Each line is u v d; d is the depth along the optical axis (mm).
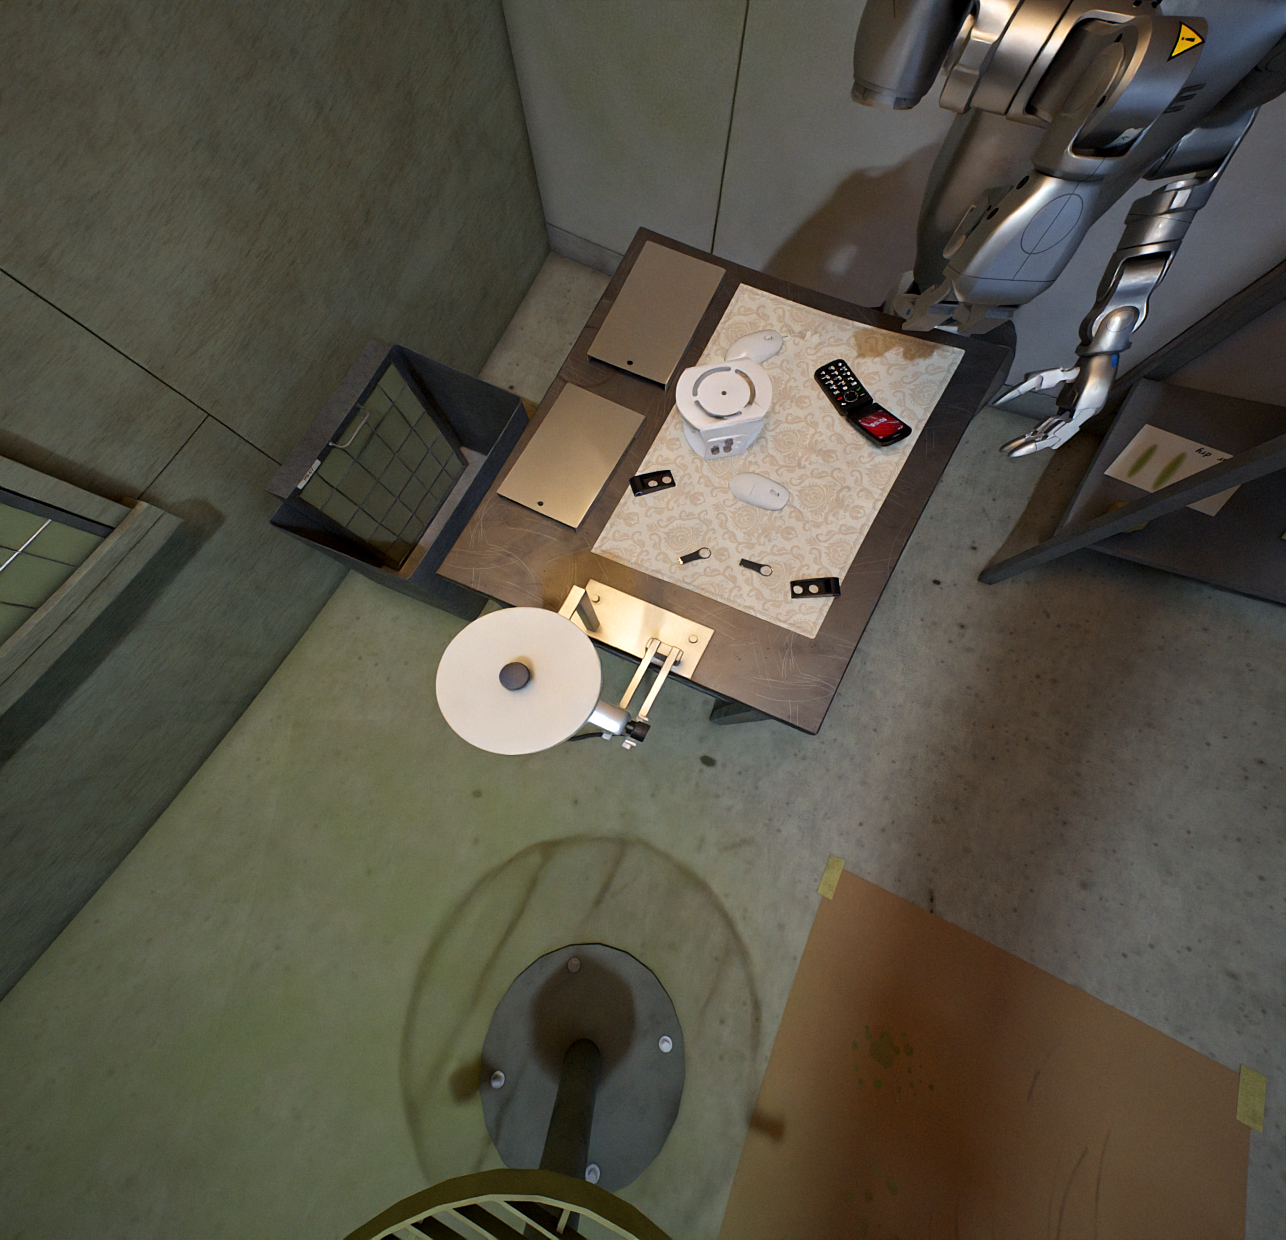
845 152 1345
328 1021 1451
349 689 1619
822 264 1578
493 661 401
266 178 1074
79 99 863
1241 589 1384
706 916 1483
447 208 1454
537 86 1514
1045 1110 1410
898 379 852
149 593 1201
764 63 1277
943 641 1635
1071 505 1428
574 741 1580
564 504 797
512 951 1471
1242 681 1608
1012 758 1565
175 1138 1418
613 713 530
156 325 1010
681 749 1572
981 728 1582
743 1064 1421
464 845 1525
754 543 799
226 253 1058
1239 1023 1450
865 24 555
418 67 1265
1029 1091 1416
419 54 1258
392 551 1592
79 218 895
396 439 1396
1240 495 1421
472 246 1580
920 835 1523
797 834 1523
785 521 806
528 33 1430
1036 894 1496
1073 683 1608
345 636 1653
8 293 866
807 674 758
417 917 1490
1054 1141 1401
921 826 1528
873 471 821
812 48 1229
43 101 839
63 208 880
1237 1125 1414
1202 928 1486
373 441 1330
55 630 1028
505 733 390
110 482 1050
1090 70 493
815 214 1476
